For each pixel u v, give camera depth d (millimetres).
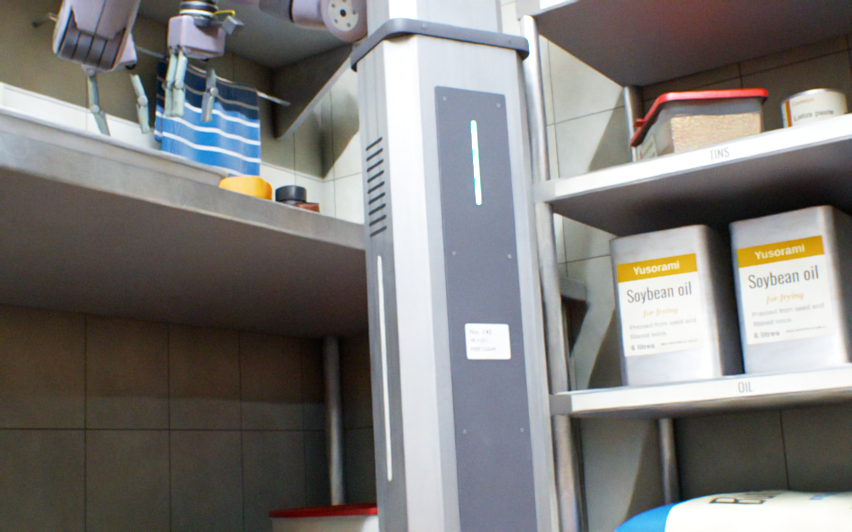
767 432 1927
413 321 979
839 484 1846
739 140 1544
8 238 1353
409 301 983
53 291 1723
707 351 1646
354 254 1569
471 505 953
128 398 2010
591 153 2201
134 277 1647
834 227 1598
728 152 1549
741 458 1948
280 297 1898
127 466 1984
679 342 1669
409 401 967
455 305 985
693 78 2094
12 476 1782
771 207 1837
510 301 1014
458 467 955
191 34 1741
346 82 2604
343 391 2489
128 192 1193
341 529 1803
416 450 958
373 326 1030
